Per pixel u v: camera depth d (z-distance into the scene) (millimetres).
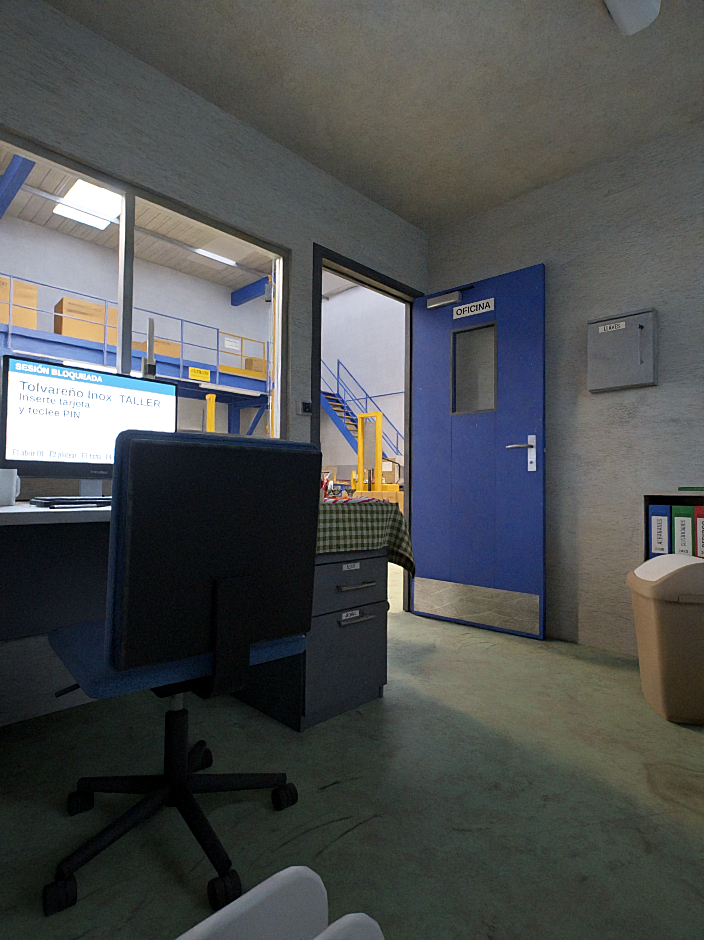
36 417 1511
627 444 2519
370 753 1533
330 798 1309
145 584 885
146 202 2099
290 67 2073
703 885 1034
